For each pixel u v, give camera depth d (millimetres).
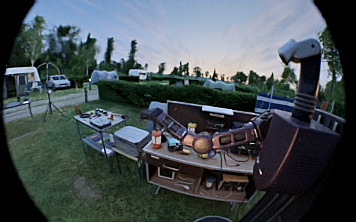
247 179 793
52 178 771
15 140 890
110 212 717
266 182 188
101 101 4753
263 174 210
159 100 3841
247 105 3031
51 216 366
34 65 13057
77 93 6367
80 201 702
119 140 1153
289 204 163
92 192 874
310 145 121
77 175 1017
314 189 104
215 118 1096
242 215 733
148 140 1307
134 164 1527
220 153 859
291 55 171
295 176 138
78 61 14362
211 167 709
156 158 855
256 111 2605
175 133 472
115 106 4327
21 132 1174
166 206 922
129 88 4224
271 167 190
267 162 214
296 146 140
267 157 222
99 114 1475
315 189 101
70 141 1641
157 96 3839
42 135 1447
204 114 1123
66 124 2199
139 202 919
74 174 1012
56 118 2380
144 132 1317
